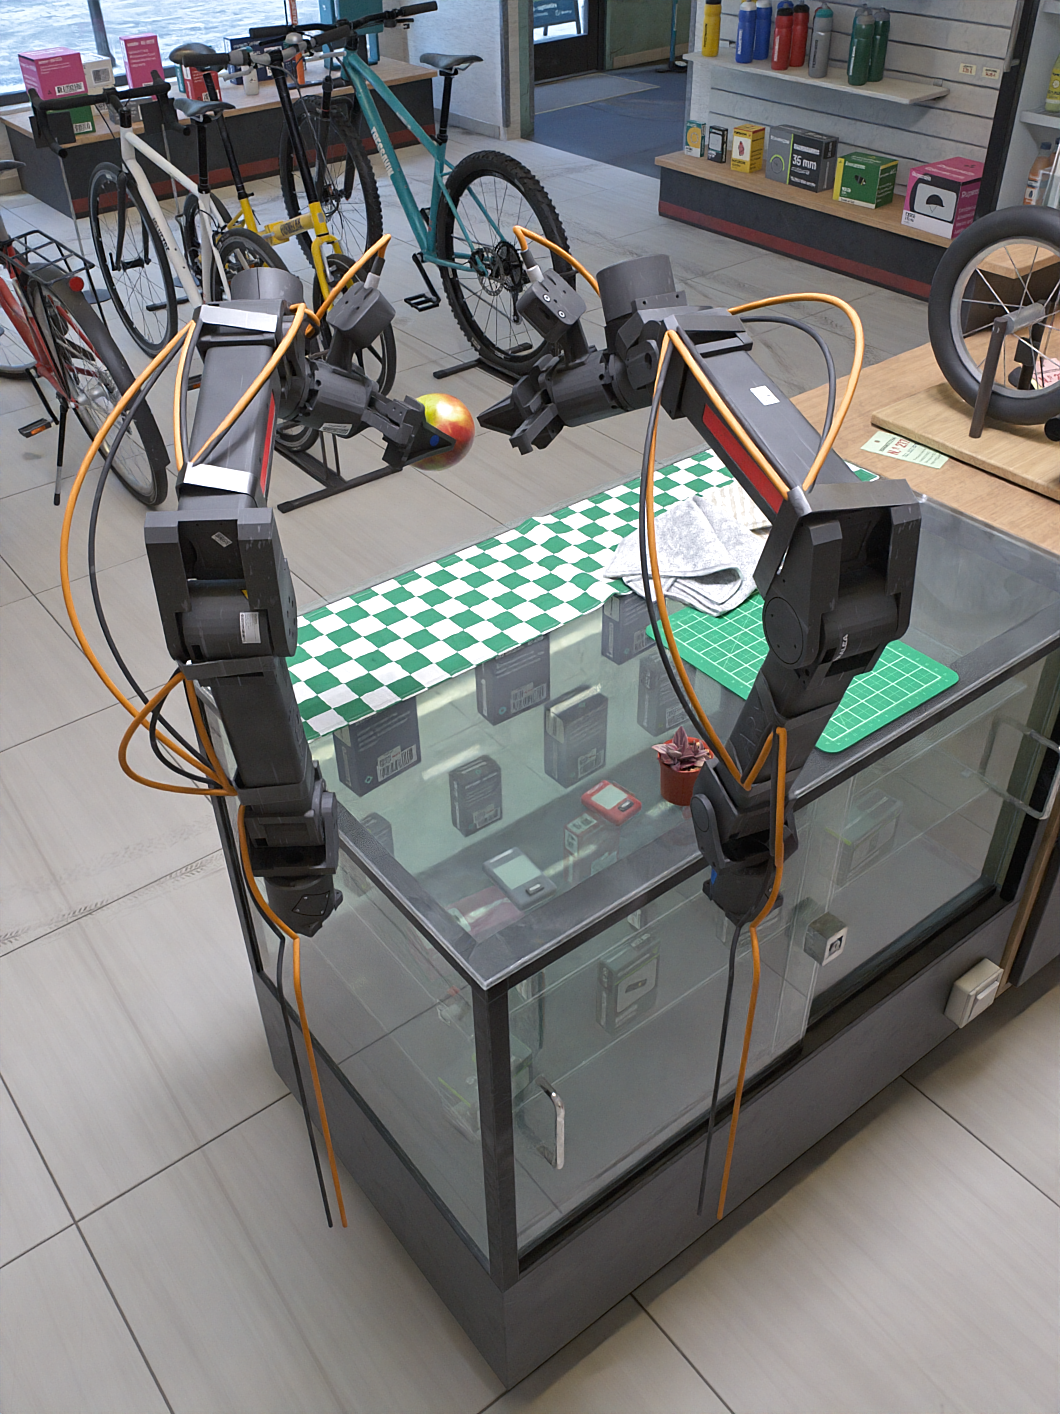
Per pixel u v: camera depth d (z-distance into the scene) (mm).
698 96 5677
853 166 4863
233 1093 2063
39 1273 1828
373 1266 1819
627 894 1160
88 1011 2210
